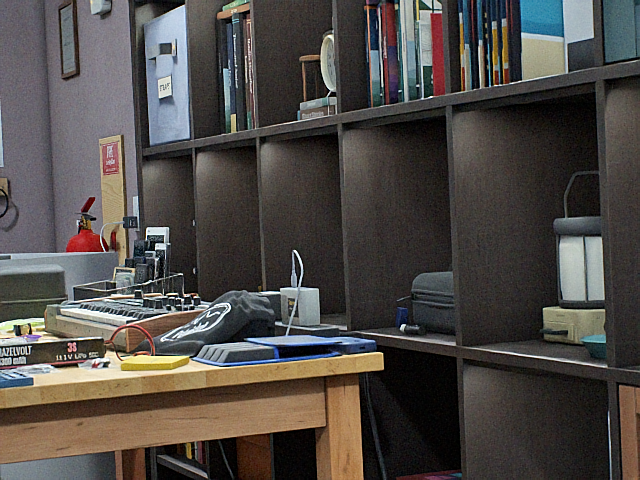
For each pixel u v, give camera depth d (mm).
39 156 5713
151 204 3261
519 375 2018
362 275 2308
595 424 2073
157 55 3059
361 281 2307
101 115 5053
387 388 2327
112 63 4899
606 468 2081
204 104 2941
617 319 1660
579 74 1694
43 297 2839
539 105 2032
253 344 2090
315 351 2103
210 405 2021
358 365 2078
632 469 1640
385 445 2325
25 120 5689
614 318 1659
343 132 2293
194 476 3034
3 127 5652
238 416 2039
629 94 1667
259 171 2618
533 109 2028
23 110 5686
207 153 2944
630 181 1668
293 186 2641
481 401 1992
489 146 1998
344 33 2294
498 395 2004
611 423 1671
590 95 1905
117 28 4825
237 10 2848
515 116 2016
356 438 2108
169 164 3279
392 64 2239
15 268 2845
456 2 1975
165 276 2879
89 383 1910
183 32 2976
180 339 2173
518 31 1861
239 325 2155
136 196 4726
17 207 5676
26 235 5691
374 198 2317
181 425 2003
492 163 2000
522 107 2020
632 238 1669
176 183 3286
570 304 1939
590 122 2069
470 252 1985
